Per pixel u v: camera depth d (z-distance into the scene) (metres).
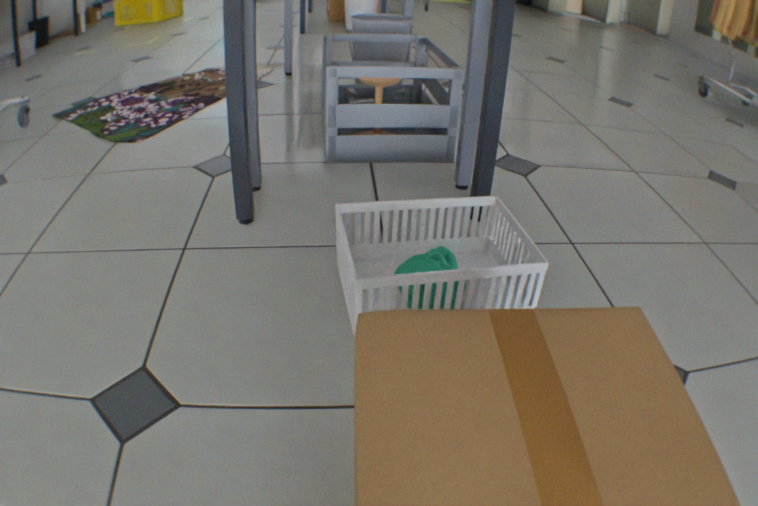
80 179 1.236
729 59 4.351
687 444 0.357
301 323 0.826
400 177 1.284
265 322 0.822
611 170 1.431
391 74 1.217
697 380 0.737
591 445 0.363
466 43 2.937
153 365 0.720
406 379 0.419
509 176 1.331
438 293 0.775
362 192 1.207
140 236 1.012
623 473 0.339
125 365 0.713
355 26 1.811
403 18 1.919
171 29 3.418
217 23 3.514
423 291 0.833
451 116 1.301
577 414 0.390
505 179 1.313
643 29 5.816
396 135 1.313
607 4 5.209
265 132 1.513
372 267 0.957
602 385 0.416
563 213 1.182
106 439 0.594
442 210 0.954
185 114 1.639
